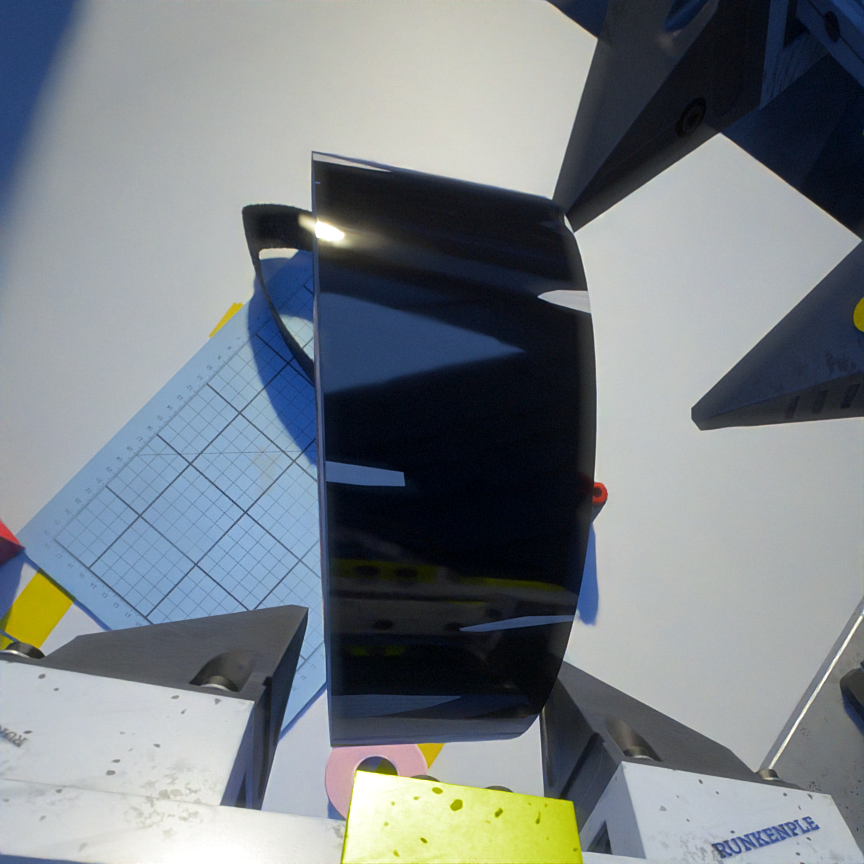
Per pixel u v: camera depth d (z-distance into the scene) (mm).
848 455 504
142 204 458
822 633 495
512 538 119
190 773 84
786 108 1423
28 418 444
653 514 486
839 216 1374
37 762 79
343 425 106
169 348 455
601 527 481
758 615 491
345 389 105
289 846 79
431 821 75
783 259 506
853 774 475
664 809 104
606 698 146
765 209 506
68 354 448
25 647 96
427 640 126
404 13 483
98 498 443
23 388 444
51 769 79
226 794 85
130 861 72
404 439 109
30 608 438
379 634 122
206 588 448
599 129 157
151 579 444
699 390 494
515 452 114
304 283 464
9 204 449
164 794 81
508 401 112
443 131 482
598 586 479
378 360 106
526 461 115
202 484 451
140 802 78
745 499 494
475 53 488
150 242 457
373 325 106
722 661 486
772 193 507
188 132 463
